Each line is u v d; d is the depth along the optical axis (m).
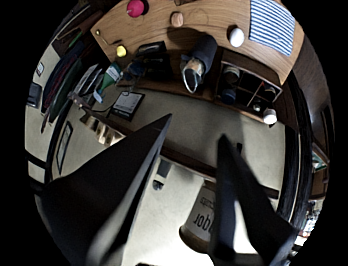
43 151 0.542
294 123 0.319
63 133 0.737
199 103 0.462
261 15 0.096
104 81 0.499
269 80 0.200
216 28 0.211
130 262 0.256
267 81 0.203
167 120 0.056
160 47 0.320
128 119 0.499
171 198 0.349
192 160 0.204
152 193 0.367
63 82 0.525
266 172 0.301
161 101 0.510
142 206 0.354
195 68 0.196
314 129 0.639
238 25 0.169
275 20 0.076
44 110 0.431
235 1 0.107
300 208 0.166
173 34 0.284
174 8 0.190
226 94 0.228
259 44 0.178
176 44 0.321
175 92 0.480
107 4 0.499
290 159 0.271
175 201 0.342
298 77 0.494
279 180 0.271
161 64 0.384
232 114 0.412
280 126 0.340
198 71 0.198
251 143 0.354
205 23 0.211
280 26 0.078
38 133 0.418
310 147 0.235
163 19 0.235
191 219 0.199
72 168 0.515
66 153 0.605
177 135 0.429
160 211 0.337
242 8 0.115
